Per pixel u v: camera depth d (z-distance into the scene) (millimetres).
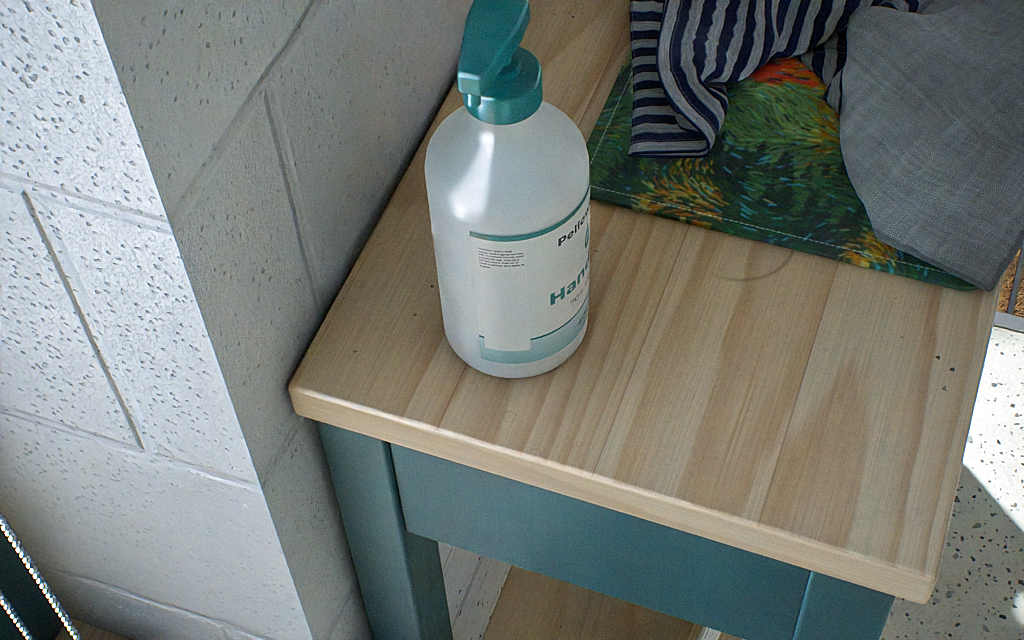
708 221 762
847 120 772
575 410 700
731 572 735
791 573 714
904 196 761
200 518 796
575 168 621
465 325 686
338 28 678
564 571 802
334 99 695
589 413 699
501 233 620
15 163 578
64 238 611
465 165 613
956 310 727
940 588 1575
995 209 756
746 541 673
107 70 509
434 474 767
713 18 832
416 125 815
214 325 635
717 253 754
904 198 760
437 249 663
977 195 761
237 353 666
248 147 621
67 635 1003
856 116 771
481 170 610
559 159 616
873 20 782
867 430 687
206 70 569
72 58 511
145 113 534
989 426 1692
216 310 633
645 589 784
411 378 715
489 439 692
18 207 604
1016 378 1730
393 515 814
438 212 633
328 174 712
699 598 769
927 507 662
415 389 711
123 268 613
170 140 557
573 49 848
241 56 594
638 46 837
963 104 776
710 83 805
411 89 792
